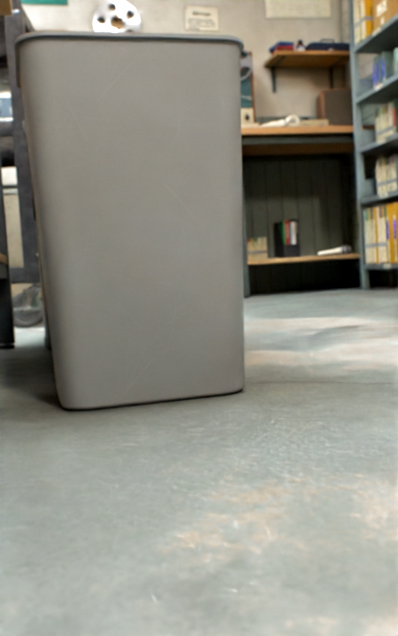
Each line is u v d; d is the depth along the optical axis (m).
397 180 3.067
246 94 3.591
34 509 0.408
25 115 0.757
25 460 0.524
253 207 3.869
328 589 0.283
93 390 0.703
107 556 0.332
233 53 0.713
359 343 1.139
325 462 0.466
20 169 2.085
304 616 0.262
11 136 2.084
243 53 3.574
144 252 0.704
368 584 0.285
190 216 0.713
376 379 0.781
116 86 0.681
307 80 3.895
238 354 0.745
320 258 3.359
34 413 0.712
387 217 2.980
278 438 0.541
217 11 3.755
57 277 0.690
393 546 0.321
